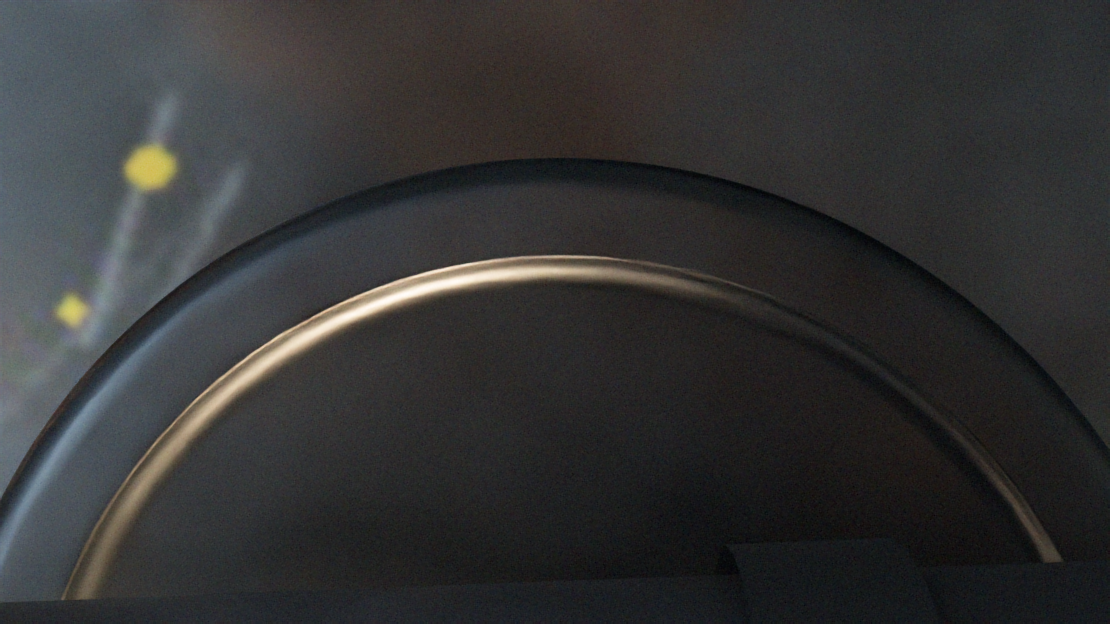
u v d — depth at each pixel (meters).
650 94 0.288
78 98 0.293
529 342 0.170
